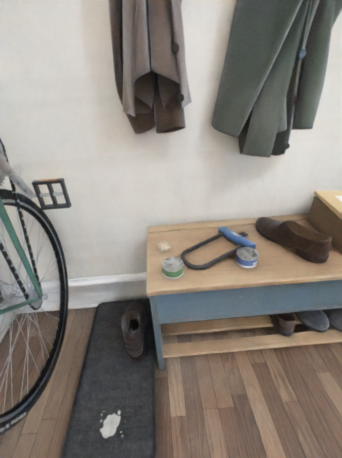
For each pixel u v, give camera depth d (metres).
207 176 0.922
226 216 1.023
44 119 0.785
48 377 0.837
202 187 0.945
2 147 0.637
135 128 0.764
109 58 0.709
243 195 0.974
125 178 0.908
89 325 1.155
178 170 0.903
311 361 0.943
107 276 1.160
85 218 0.989
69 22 0.661
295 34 0.575
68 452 0.723
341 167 0.933
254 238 0.875
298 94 0.678
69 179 0.897
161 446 0.749
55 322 1.183
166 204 0.976
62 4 0.641
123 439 0.742
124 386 0.873
